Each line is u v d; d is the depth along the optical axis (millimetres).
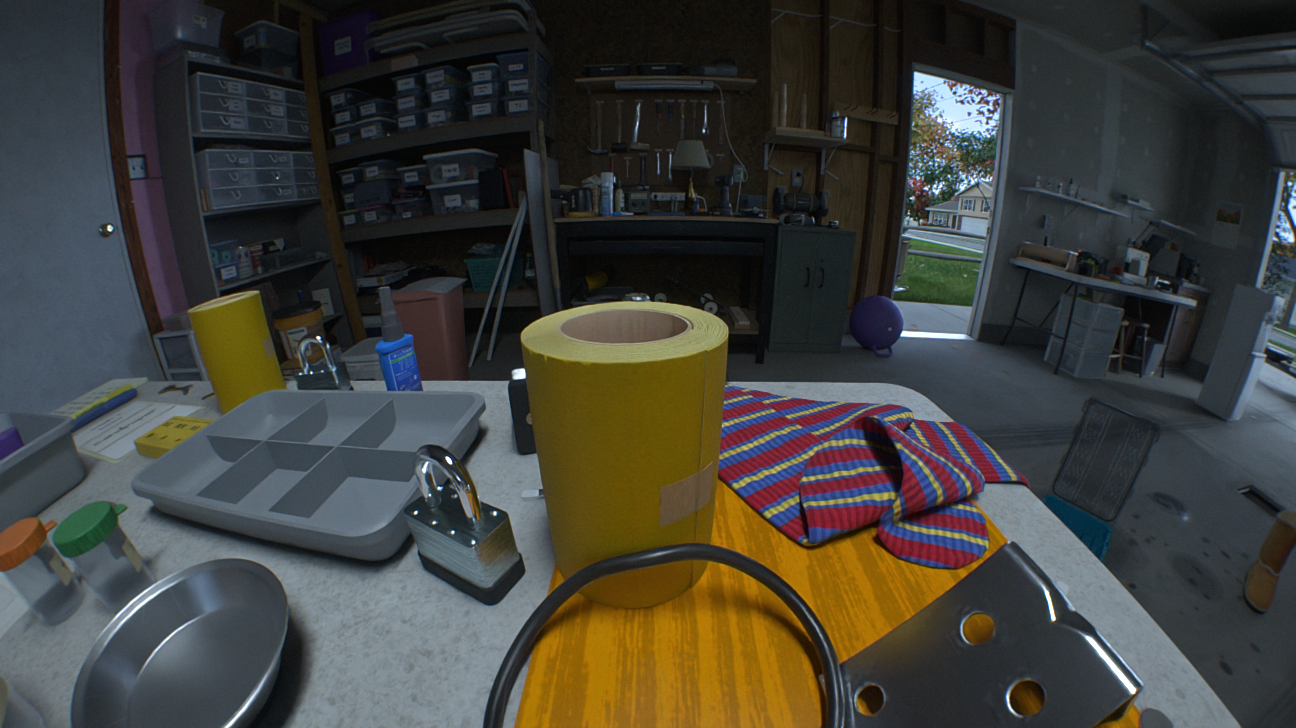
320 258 2290
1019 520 207
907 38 2146
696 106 2421
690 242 2184
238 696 100
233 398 320
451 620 163
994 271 2804
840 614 165
